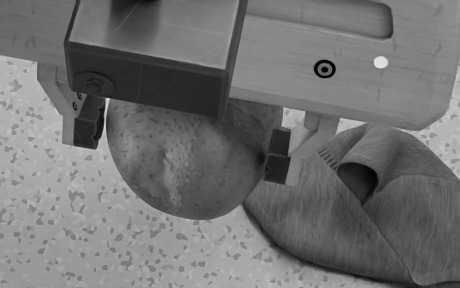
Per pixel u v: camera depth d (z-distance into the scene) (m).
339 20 0.394
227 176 0.445
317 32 0.396
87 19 0.269
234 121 0.451
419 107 0.409
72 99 0.445
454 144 0.646
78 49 0.266
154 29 0.268
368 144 0.596
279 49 0.402
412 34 0.391
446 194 0.627
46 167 0.604
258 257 0.604
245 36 0.401
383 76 0.403
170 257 0.597
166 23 0.270
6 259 0.583
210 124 0.445
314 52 0.401
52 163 0.606
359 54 0.399
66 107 0.443
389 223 0.616
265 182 0.614
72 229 0.594
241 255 0.603
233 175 0.447
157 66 0.266
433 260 0.613
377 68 0.401
